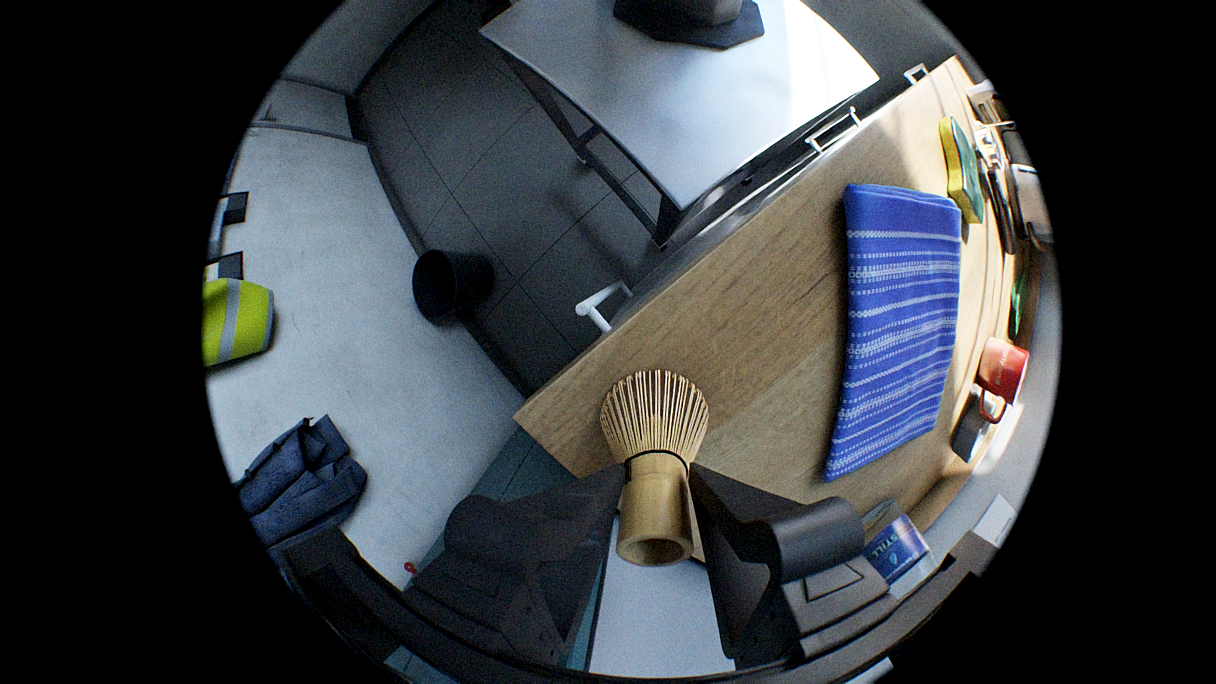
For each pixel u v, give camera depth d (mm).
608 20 189
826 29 146
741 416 161
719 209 951
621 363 158
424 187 991
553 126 908
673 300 148
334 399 363
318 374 341
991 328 116
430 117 892
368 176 822
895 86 283
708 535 65
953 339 115
